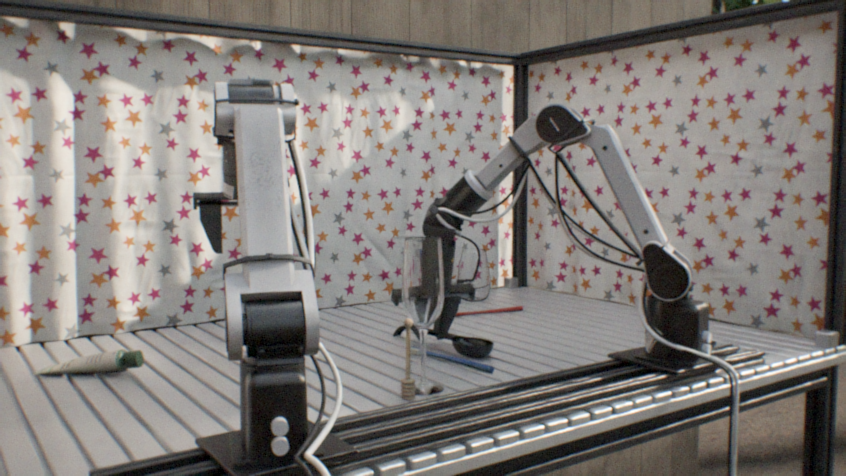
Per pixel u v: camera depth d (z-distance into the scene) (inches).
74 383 44.70
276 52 63.54
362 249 69.87
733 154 59.23
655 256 43.35
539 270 78.72
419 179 72.68
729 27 57.15
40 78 53.66
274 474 28.38
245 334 29.70
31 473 30.79
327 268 67.70
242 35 60.02
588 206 71.99
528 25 86.35
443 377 44.74
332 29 71.57
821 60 53.11
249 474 27.94
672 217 64.38
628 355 45.51
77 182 56.01
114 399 40.80
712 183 61.18
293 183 65.09
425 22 77.85
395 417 36.20
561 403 37.38
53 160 54.36
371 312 65.88
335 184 67.60
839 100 50.70
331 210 67.57
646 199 44.68
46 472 32.09
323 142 66.67
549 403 37.00
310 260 31.72
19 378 45.11
